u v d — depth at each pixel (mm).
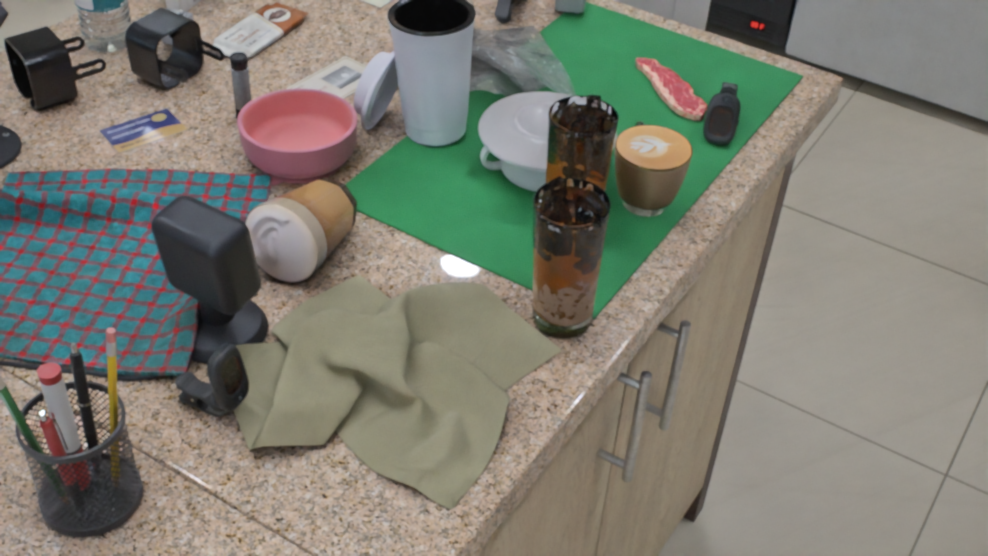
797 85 1524
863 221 2798
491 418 1057
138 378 1082
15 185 1288
